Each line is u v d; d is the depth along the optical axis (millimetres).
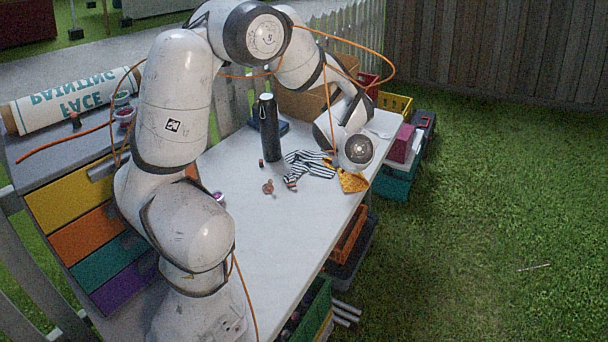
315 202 723
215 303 334
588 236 1065
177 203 298
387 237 1205
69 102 390
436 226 1282
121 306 310
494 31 2563
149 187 310
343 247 918
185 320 293
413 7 2848
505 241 1147
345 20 2075
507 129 2170
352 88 652
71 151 316
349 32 2206
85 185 307
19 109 307
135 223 279
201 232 275
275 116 863
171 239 260
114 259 325
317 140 625
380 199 1481
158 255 315
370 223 1134
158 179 327
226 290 365
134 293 342
